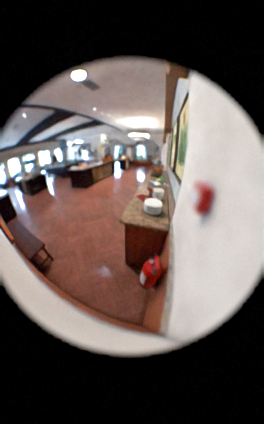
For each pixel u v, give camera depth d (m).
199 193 0.269
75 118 4.397
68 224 2.228
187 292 0.238
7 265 0.103
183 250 0.422
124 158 7.295
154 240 1.069
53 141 8.855
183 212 0.561
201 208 0.273
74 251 1.601
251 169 0.092
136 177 6.008
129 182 5.092
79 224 2.260
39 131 4.046
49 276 1.080
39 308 0.073
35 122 2.893
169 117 2.217
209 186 0.265
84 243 1.791
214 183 0.242
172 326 0.191
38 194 3.895
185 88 0.581
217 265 0.158
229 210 0.163
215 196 0.234
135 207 1.228
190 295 0.212
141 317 0.771
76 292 0.985
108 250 1.699
